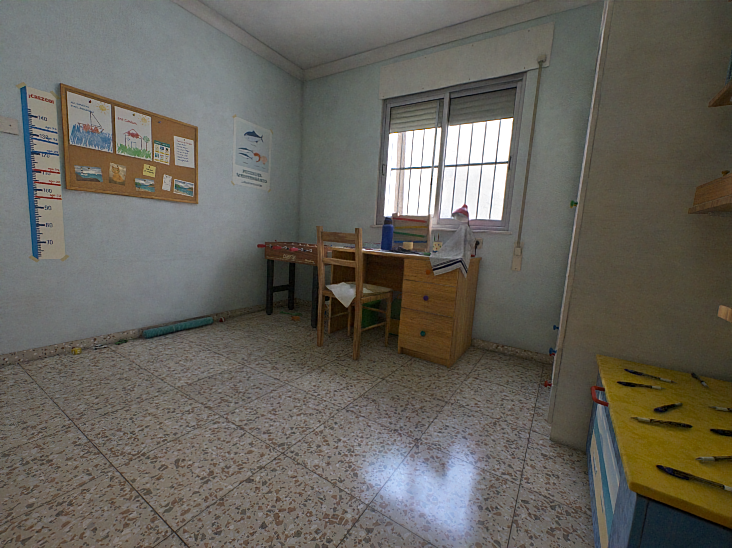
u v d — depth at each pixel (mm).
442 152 2640
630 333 1231
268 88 2997
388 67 2793
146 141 2196
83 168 1938
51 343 1920
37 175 1783
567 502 1077
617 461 758
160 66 2227
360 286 2078
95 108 1947
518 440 1396
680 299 1146
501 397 1770
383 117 2904
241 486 1057
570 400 1357
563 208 2180
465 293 2234
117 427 1314
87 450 1175
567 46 2100
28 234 1783
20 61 1680
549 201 2221
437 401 1683
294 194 3438
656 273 1177
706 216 1095
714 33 1053
